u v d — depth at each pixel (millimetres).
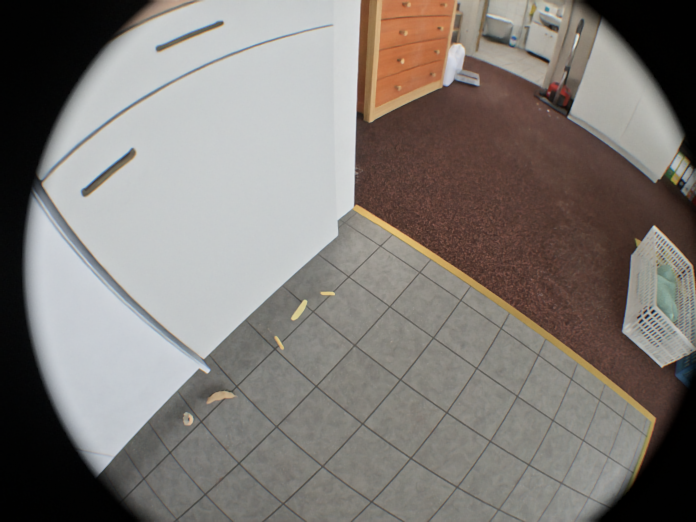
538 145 1595
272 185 609
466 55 2593
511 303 984
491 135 1585
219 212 530
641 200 1452
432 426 760
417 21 1247
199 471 629
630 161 1745
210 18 269
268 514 587
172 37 248
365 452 715
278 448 704
